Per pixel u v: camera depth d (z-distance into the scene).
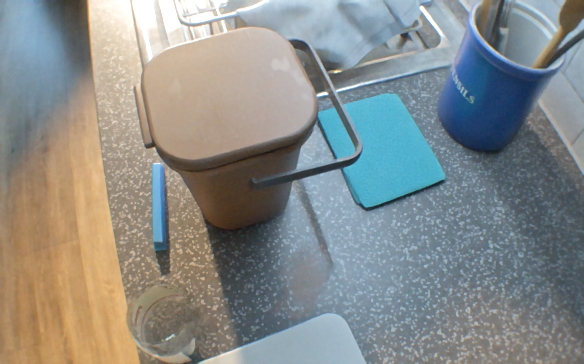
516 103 0.475
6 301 1.354
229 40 0.413
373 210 0.526
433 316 0.462
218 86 0.385
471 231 0.510
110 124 0.591
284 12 0.530
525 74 0.430
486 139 0.541
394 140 0.562
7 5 2.148
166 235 0.512
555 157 0.561
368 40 0.597
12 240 1.468
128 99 0.612
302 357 0.427
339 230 0.514
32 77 1.856
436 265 0.490
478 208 0.525
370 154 0.550
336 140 0.563
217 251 0.502
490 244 0.501
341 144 0.560
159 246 0.498
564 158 0.560
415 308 0.467
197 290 0.480
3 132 1.707
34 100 1.788
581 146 0.543
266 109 0.372
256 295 0.477
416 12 0.568
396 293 0.476
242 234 0.512
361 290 0.478
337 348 0.431
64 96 1.793
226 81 0.388
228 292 0.479
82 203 1.544
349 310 0.468
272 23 0.534
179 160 0.349
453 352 0.441
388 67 0.634
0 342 1.279
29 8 2.114
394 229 0.513
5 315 1.329
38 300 1.362
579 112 0.530
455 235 0.508
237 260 0.497
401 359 0.440
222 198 0.429
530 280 0.477
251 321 0.463
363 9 0.555
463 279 0.481
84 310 1.352
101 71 0.640
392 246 0.503
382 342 0.449
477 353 0.438
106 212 1.526
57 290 1.382
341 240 0.508
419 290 0.477
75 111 1.751
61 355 1.274
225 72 0.393
